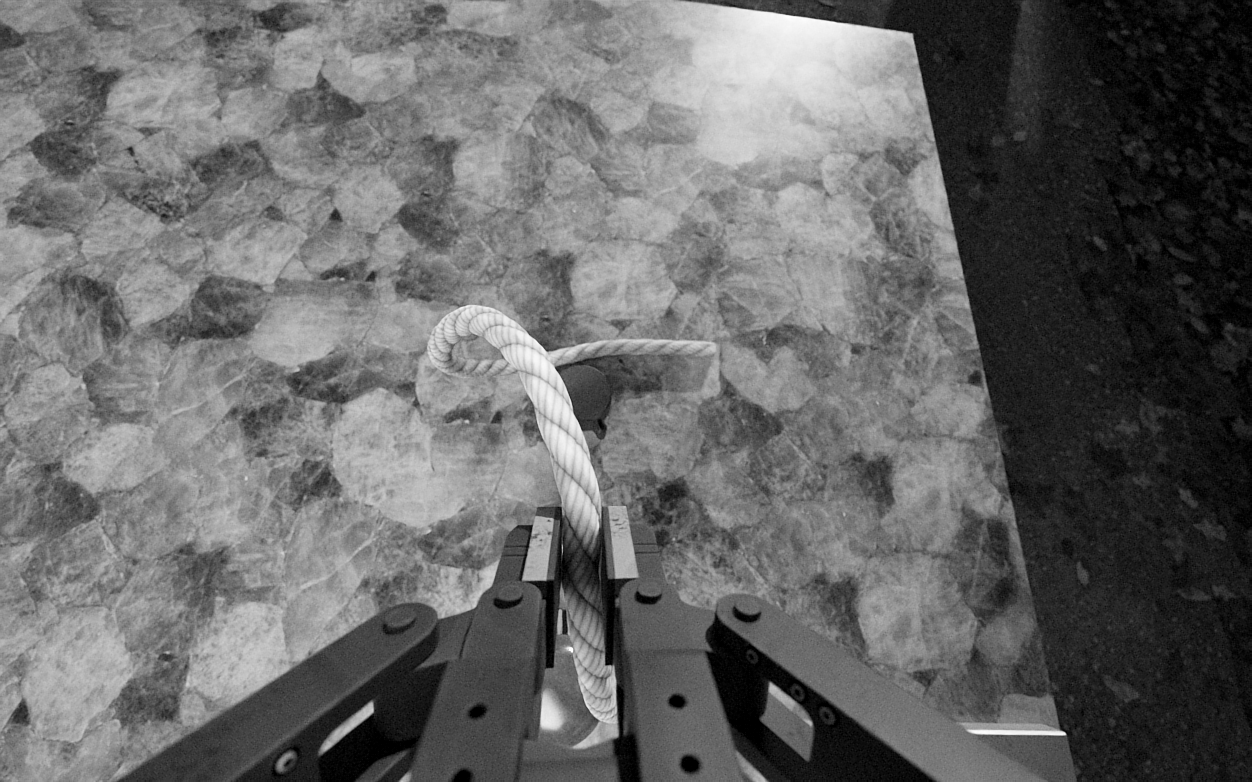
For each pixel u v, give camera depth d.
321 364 0.334
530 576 0.104
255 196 0.370
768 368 0.368
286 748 0.066
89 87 0.387
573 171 0.409
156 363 0.322
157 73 0.398
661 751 0.061
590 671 0.144
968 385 0.382
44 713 0.258
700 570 0.316
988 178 1.533
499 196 0.394
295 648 0.279
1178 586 1.159
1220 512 1.236
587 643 0.137
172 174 0.369
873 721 0.072
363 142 0.397
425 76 0.426
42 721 0.256
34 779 0.249
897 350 0.385
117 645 0.270
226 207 0.365
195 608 0.280
